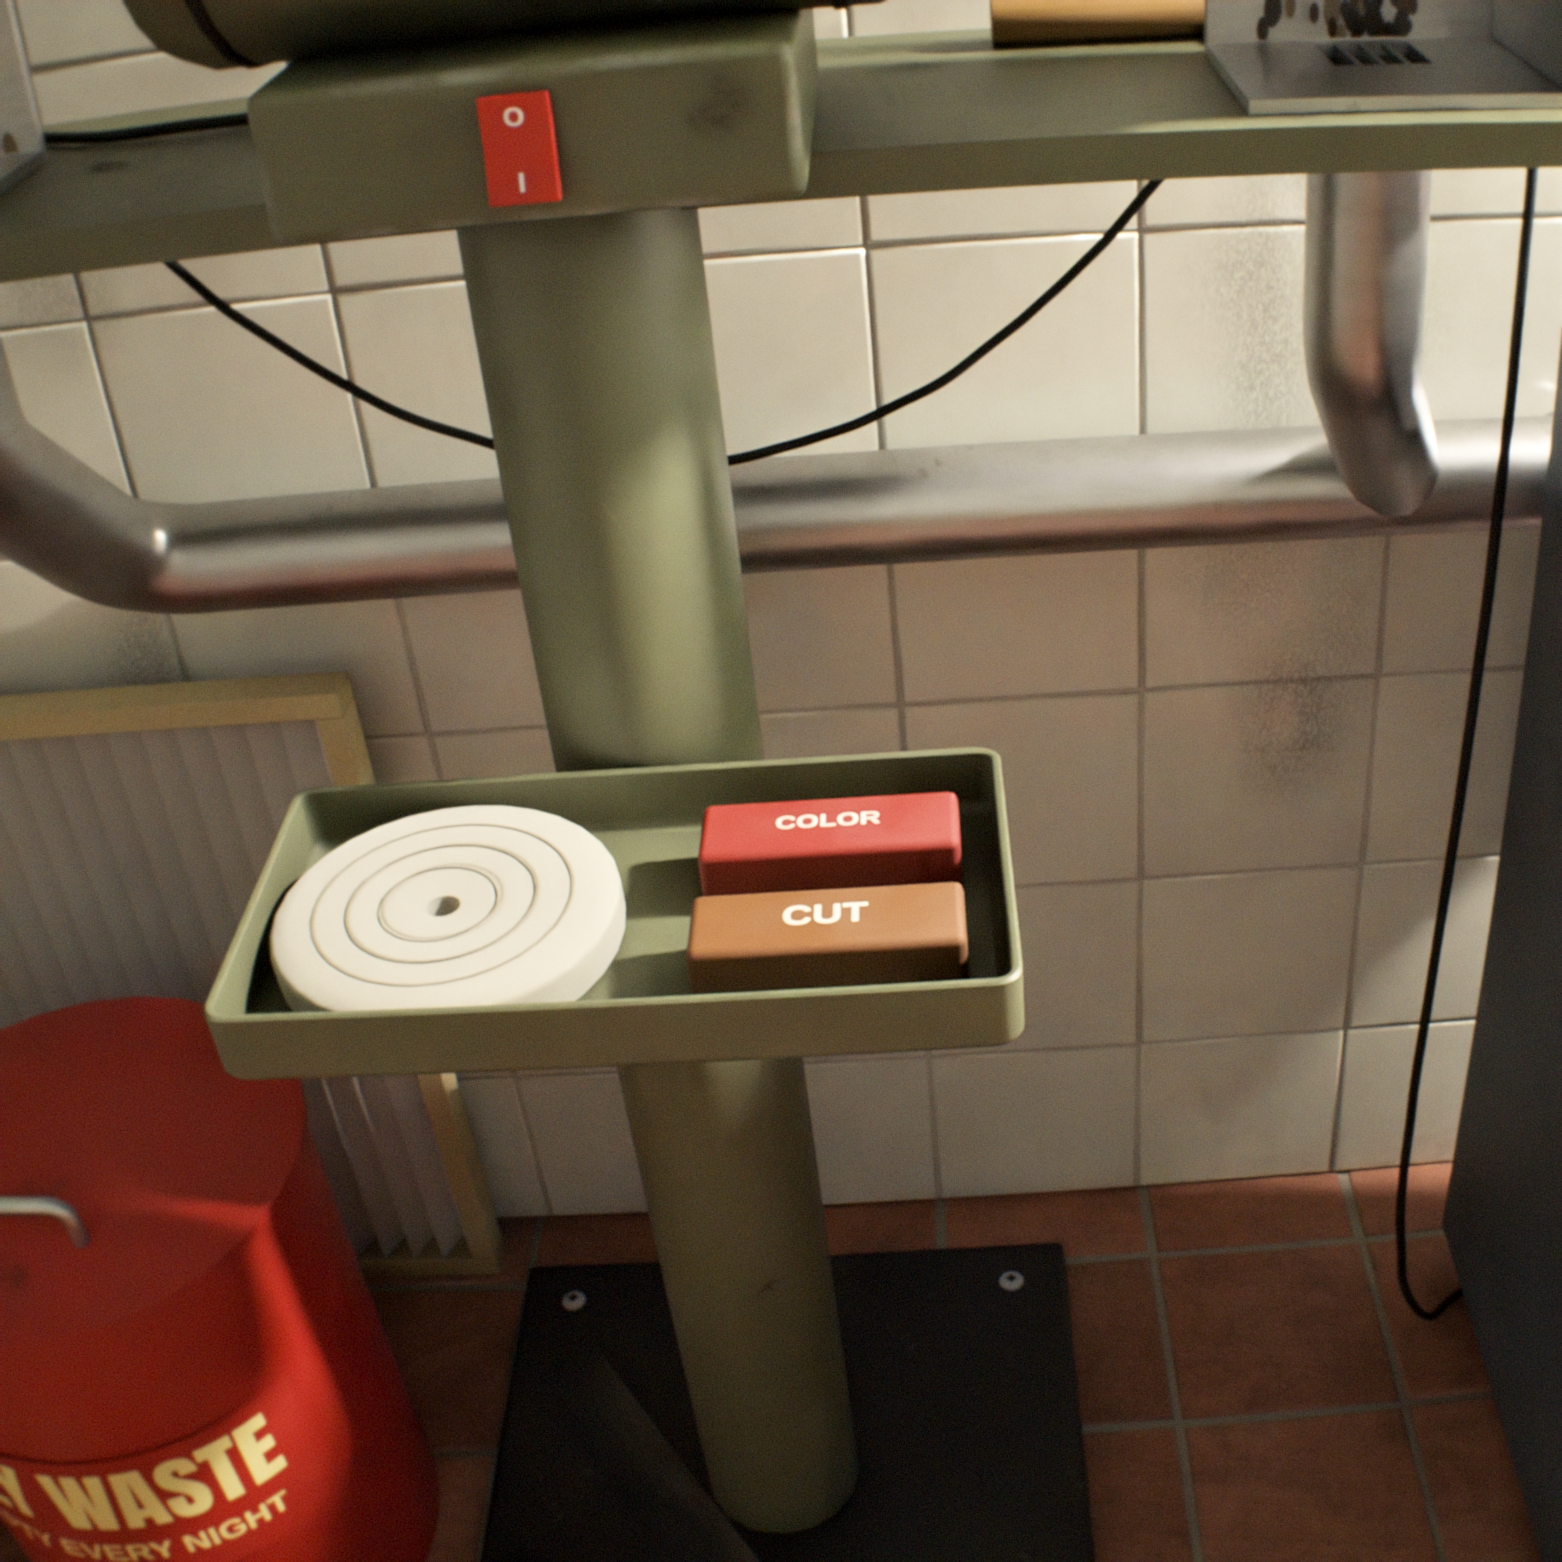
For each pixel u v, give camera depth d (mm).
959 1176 1446
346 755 1155
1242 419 1107
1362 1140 1435
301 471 1113
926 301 1064
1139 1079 1396
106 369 1073
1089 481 1056
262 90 647
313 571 1068
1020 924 1311
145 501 1070
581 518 784
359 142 653
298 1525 1065
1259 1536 1181
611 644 816
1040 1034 1367
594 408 756
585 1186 1447
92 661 1182
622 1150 1426
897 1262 1376
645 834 857
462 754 1226
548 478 776
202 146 834
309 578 1071
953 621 1179
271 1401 1018
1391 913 1312
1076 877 1289
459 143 655
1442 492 1054
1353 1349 1306
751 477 1065
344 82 645
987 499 1056
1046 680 1203
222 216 736
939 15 975
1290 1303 1347
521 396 760
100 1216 968
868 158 731
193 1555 1028
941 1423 1249
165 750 1168
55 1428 952
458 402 1092
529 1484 1221
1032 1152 1433
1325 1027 1369
